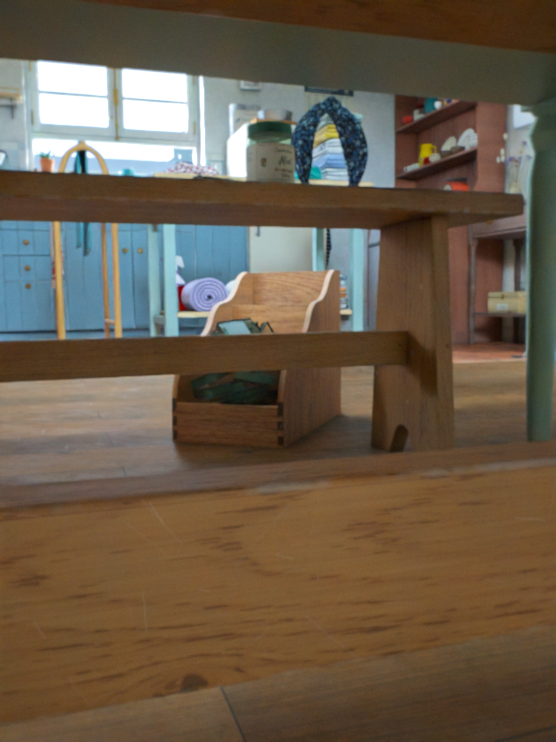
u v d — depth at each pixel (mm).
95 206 952
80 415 1751
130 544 189
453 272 4352
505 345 4143
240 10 316
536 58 922
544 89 1059
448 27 339
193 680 199
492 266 4438
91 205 942
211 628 199
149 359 1057
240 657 202
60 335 2603
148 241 3138
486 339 4476
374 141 5369
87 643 188
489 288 4446
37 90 4683
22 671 184
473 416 1665
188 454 1288
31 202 907
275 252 4569
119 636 191
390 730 456
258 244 4528
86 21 783
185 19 781
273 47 870
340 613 211
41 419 1697
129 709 483
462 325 4410
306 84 1021
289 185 978
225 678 201
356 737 449
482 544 223
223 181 947
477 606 225
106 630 190
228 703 489
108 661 191
